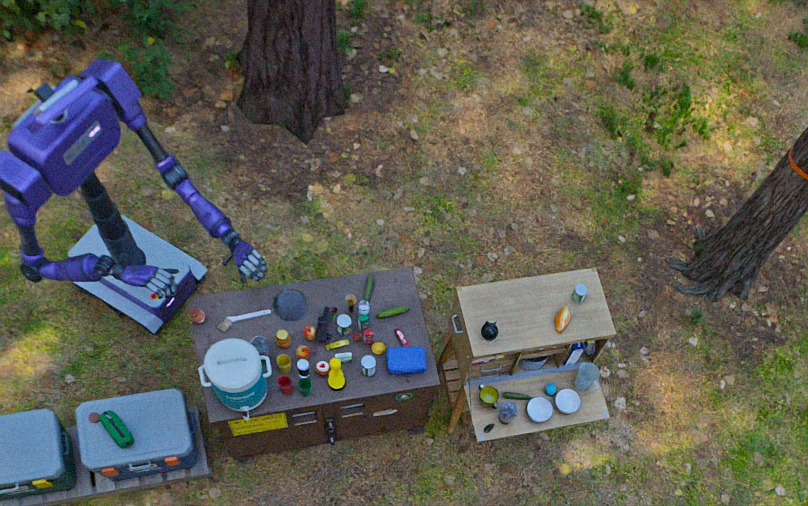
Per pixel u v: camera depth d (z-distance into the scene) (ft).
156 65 17.395
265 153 17.798
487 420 14.238
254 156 17.739
